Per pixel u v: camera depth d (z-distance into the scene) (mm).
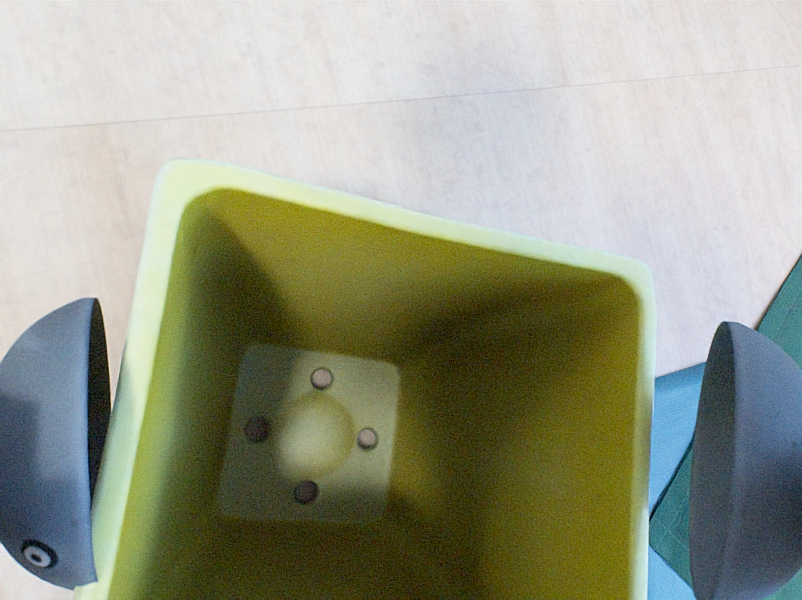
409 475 167
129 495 75
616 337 110
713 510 96
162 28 168
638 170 230
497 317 145
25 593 141
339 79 187
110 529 72
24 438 65
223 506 155
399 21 197
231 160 171
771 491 66
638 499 100
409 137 194
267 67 178
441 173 197
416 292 131
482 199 202
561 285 116
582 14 228
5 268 147
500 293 126
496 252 98
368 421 172
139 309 77
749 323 242
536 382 130
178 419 120
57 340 70
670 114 240
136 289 77
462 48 206
